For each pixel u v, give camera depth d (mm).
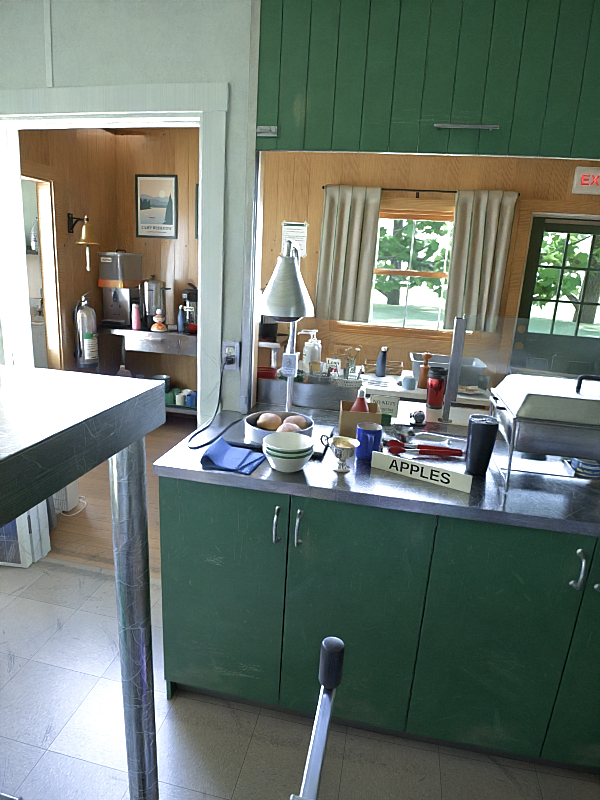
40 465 228
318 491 1365
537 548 1307
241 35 1683
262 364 4587
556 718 1420
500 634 1390
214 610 1567
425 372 3336
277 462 1413
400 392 3267
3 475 205
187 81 1755
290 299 1512
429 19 1518
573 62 1469
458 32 1511
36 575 2353
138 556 356
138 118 1826
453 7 1496
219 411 2028
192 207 4361
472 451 1490
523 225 3860
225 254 1882
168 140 4260
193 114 1779
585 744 1423
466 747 1589
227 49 1703
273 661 1571
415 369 3586
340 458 1456
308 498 1405
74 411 271
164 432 4417
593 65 1460
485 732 1480
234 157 1788
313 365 3690
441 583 1387
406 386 3298
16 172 2067
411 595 1415
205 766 1497
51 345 3934
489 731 1476
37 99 1861
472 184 3876
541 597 1338
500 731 1469
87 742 1546
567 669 1375
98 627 2048
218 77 1731
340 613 1477
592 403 1302
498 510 1279
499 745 1482
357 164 4008
